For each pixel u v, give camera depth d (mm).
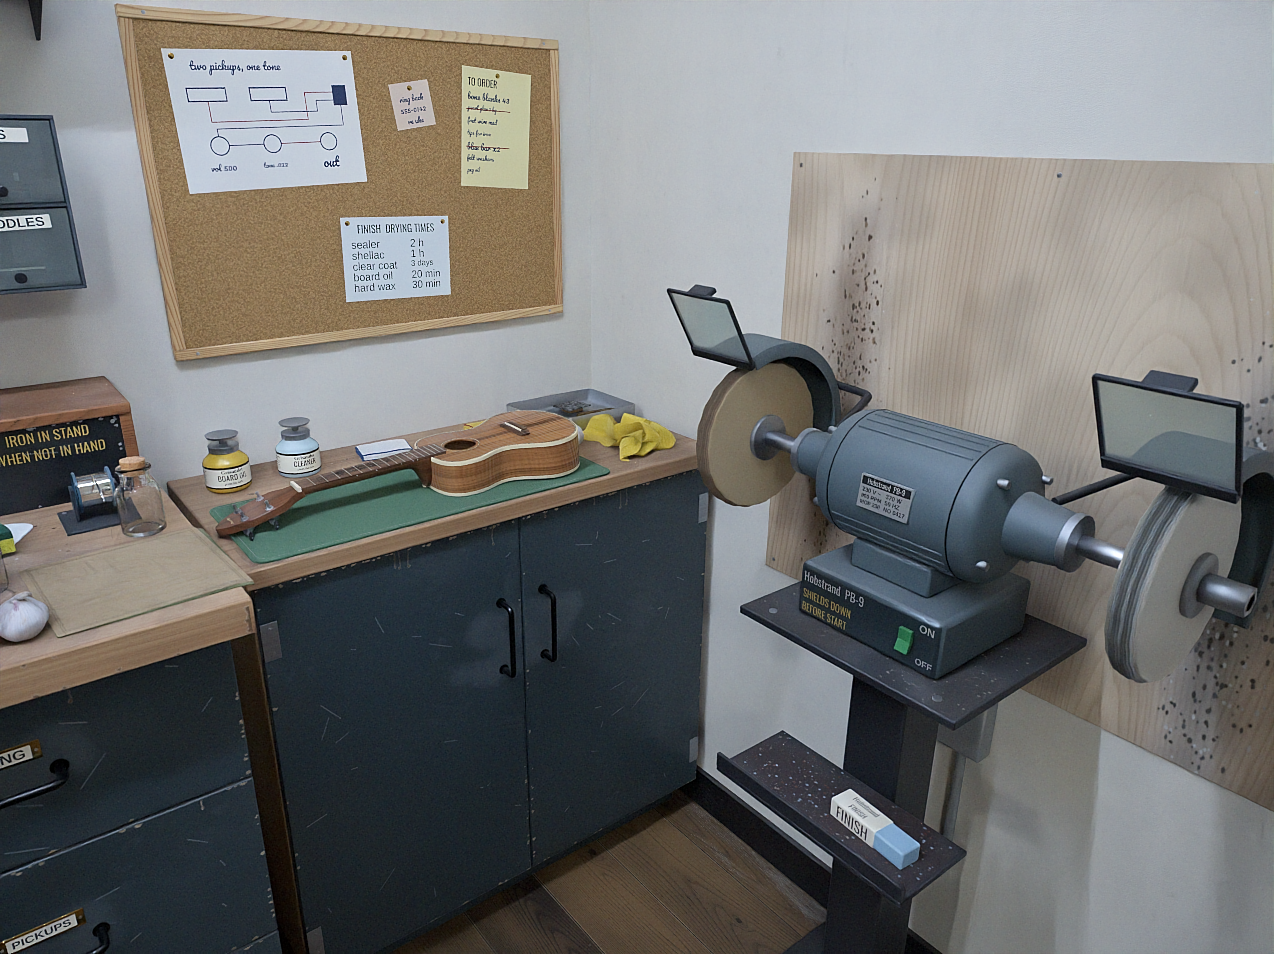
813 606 1217
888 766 1238
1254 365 1017
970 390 1304
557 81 1783
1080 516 998
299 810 1403
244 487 1519
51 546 1166
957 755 1442
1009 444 1072
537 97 1770
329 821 1444
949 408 1337
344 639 1368
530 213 1832
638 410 1948
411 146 1644
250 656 1355
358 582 1355
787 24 1430
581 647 1681
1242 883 1152
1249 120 978
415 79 1614
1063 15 1104
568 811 1785
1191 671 1141
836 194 1416
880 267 1381
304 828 1418
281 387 1633
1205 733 1144
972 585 1153
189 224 1456
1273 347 999
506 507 1473
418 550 1404
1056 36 1116
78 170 1355
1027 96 1159
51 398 1323
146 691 1035
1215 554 936
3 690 906
